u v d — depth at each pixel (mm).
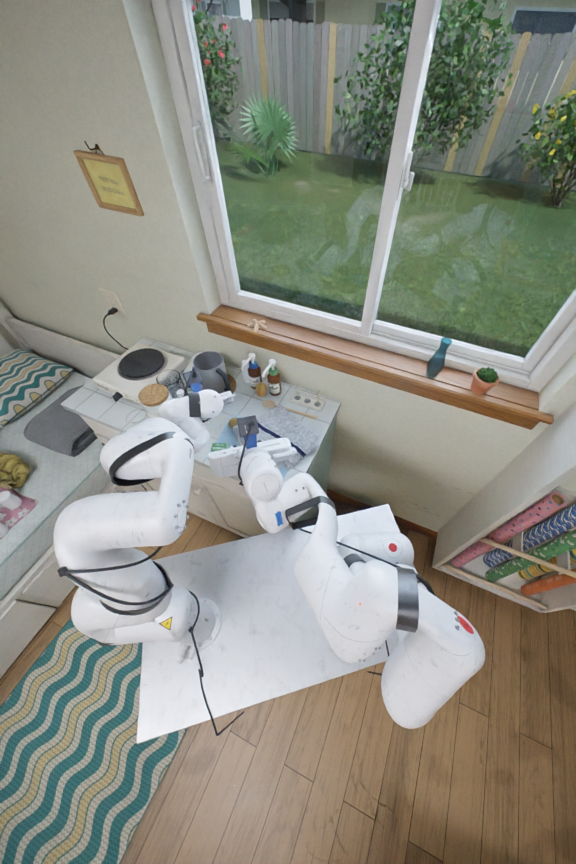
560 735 1248
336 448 1434
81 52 665
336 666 820
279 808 1113
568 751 1221
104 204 918
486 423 982
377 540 714
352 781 1158
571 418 798
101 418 1074
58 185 946
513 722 1268
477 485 1231
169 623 611
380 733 1238
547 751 1220
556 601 1335
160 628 608
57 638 1392
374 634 408
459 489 1298
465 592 1553
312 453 1011
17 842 1050
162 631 609
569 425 796
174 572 946
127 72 659
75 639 1391
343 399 1163
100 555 465
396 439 1216
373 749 1210
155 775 1151
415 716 414
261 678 800
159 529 453
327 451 1310
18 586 1242
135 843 1058
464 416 996
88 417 1093
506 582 1477
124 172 814
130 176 832
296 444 988
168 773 1157
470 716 1275
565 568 1116
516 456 1033
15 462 1291
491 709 1290
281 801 1123
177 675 799
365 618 408
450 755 1206
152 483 1549
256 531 1444
